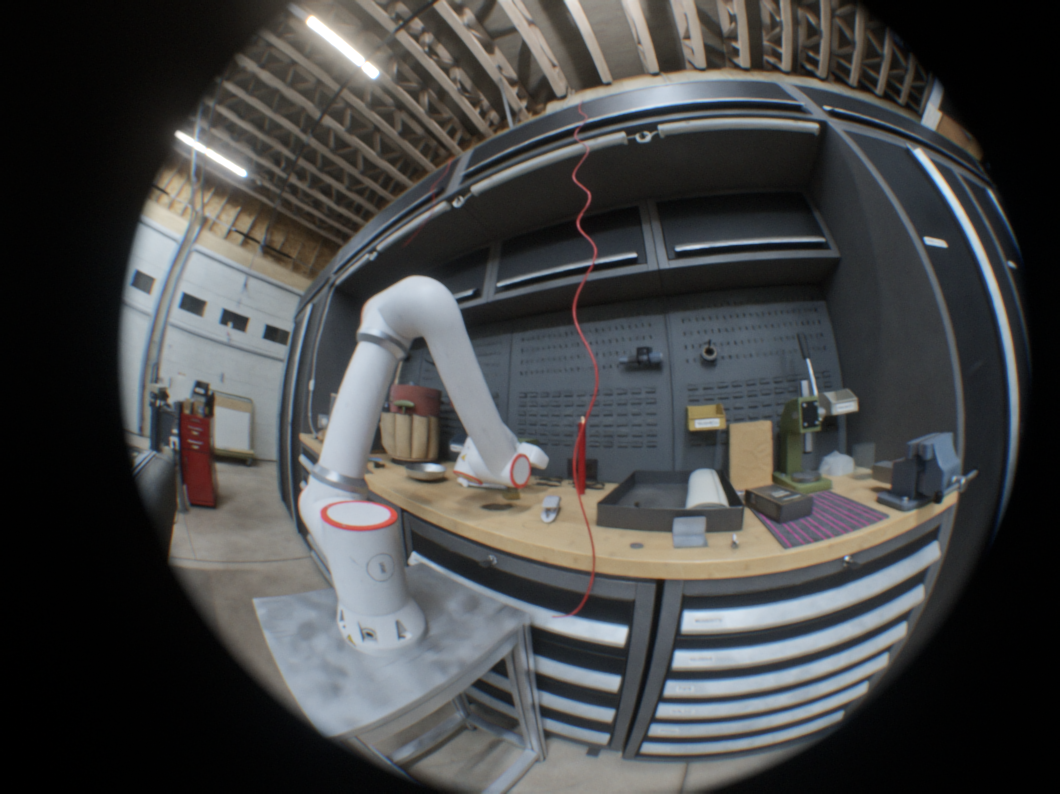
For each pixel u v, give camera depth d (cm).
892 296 33.9
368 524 22.0
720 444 76.5
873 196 30.3
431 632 21.7
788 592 22.1
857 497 30.6
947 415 15.2
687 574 29.2
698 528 38.4
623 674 26.1
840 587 17.3
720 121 48.1
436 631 22.3
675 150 63.3
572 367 102.8
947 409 15.4
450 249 114.7
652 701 20.8
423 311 38.9
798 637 16.7
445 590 34.3
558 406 101.0
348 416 33.3
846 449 56.7
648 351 85.6
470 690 31.3
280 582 46.0
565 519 51.9
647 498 65.1
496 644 22.8
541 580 37.8
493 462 50.5
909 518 13.8
